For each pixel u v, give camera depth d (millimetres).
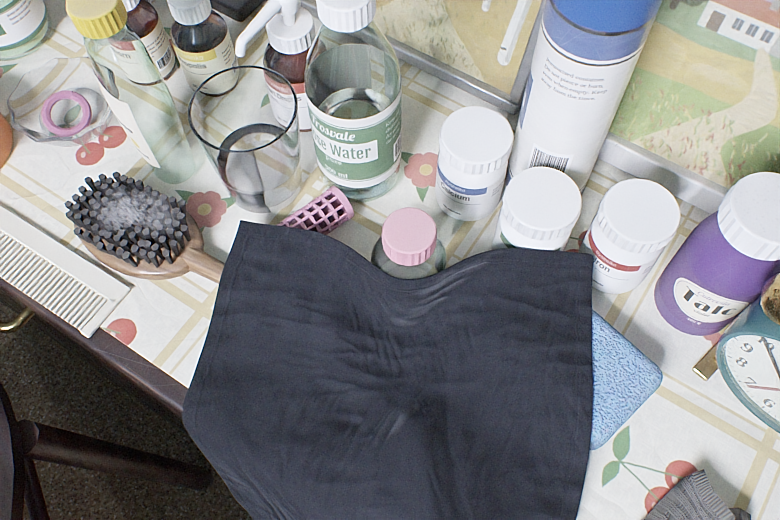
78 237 518
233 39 618
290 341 484
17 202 547
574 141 452
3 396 607
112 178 517
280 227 497
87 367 1078
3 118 565
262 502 496
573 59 393
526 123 466
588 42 379
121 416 1043
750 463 453
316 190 548
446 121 481
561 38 387
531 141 471
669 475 450
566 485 430
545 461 434
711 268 424
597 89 409
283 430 464
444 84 593
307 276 488
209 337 492
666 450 457
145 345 493
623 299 504
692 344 489
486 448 438
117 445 747
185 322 501
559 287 469
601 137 460
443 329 483
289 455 456
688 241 445
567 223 445
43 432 614
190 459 1015
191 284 514
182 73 602
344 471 445
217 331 492
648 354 486
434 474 425
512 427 444
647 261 462
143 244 493
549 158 472
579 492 430
